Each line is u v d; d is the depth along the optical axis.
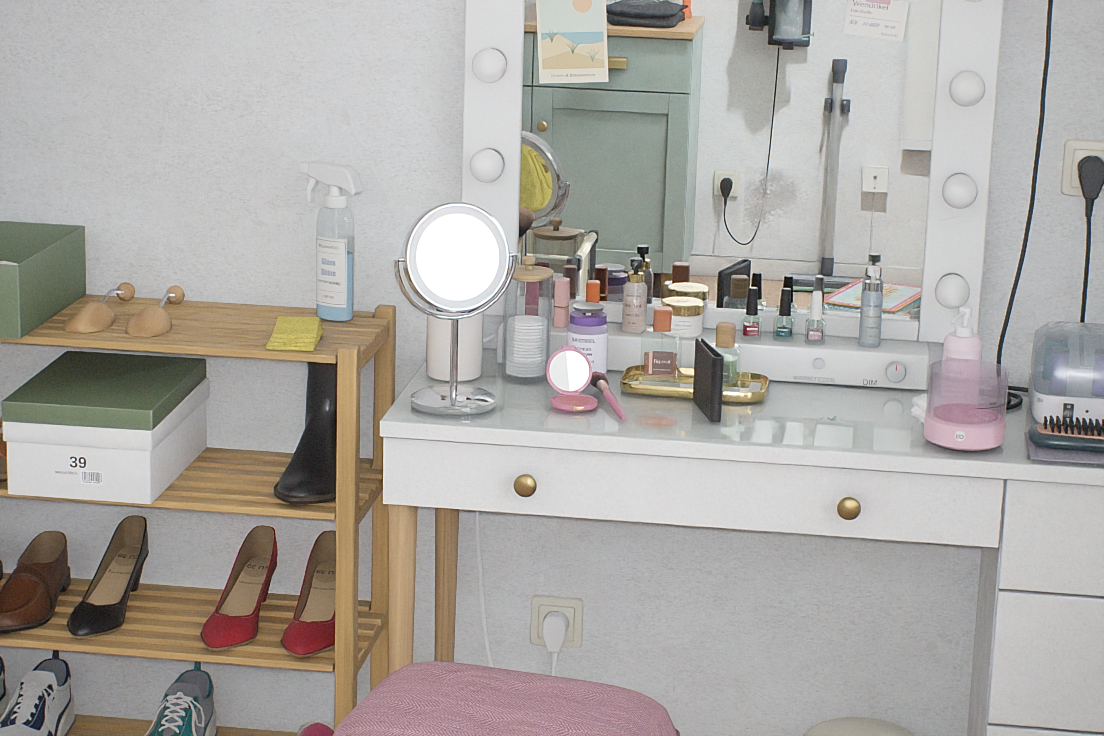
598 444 3.193
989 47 3.389
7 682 3.899
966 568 3.637
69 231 3.664
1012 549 3.165
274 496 3.496
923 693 3.694
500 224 3.546
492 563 3.737
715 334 3.512
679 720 3.758
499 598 3.749
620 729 3.021
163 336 3.450
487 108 3.506
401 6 3.544
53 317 3.545
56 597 3.681
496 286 3.260
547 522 3.708
